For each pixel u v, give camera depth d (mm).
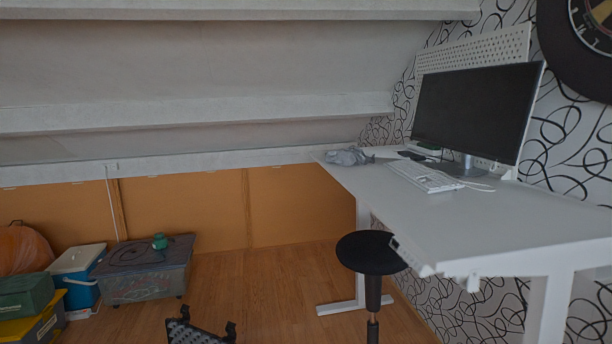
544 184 1118
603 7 854
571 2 935
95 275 2082
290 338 1936
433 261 650
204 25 1438
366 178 1277
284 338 1937
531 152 1159
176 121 1951
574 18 930
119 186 2754
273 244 3123
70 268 2205
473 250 683
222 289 2454
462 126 1258
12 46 1404
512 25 1195
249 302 2287
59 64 1550
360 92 2218
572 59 943
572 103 999
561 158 1049
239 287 2471
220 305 2267
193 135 2499
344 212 3198
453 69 1458
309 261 2812
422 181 1151
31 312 1736
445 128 1361
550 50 1010
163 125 1951
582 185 989
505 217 847
